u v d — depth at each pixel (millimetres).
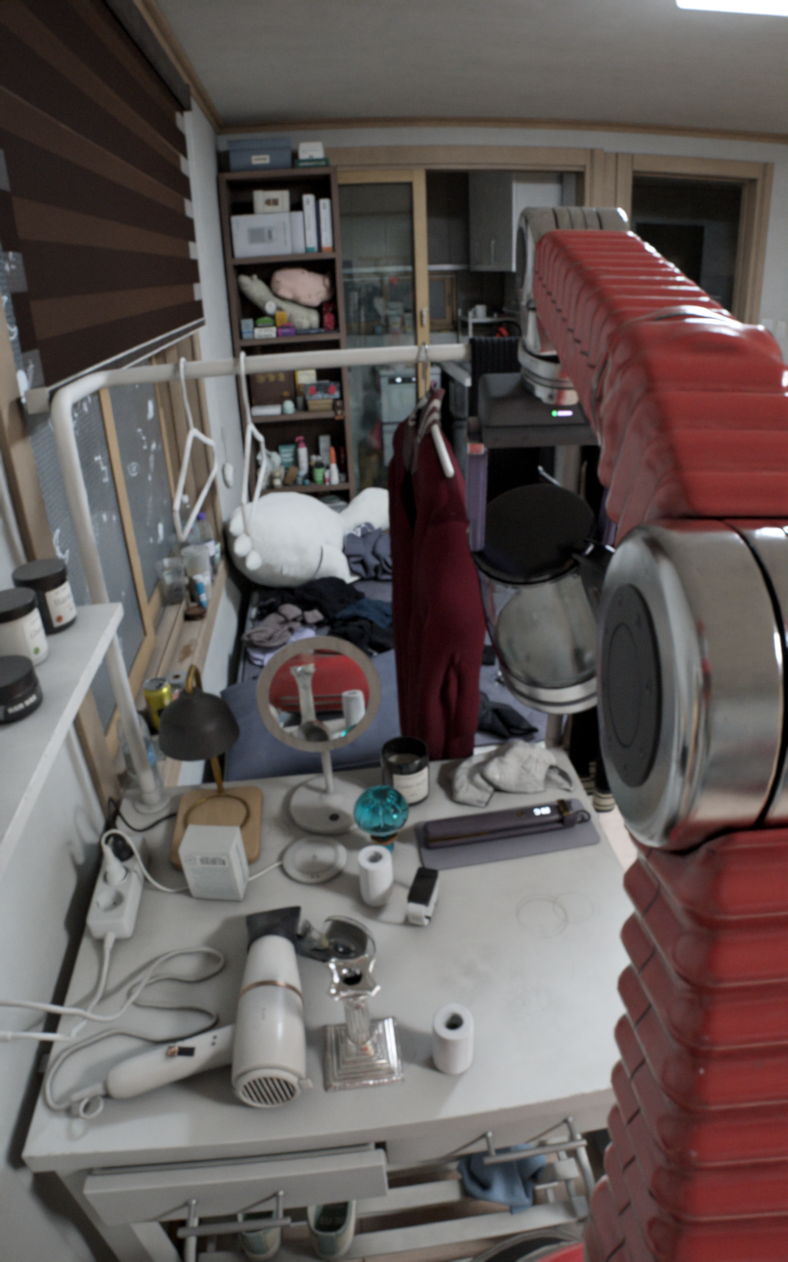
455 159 3426
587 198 3584
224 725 993
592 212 475
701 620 182
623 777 232
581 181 3592
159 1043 765
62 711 660
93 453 1666
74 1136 663
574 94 2850
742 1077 203
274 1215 936
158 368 1017
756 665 178
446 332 5408
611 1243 256
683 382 260
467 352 1064
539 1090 708
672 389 256
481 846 1045
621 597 231
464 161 3435
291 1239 1145
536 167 3498
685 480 229
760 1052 203
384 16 1904
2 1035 588
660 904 232
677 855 218
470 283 5352
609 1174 270
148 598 2116
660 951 218
